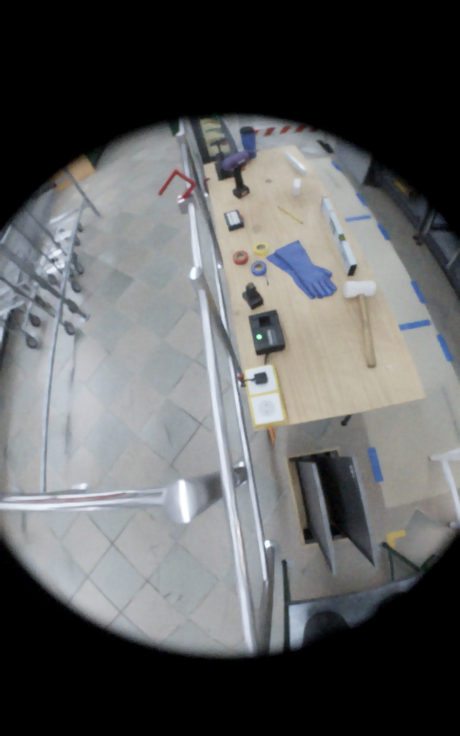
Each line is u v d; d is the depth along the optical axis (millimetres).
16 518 1641
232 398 1589
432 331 1449
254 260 947
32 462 1755
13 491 1709
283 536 1293
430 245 1515
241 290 916
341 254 861
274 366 800
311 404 740
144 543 1421
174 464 1535
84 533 1509
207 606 1246
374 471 1294
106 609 1325
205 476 620
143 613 1286
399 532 1173
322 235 924
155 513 1465
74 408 1816
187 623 1229
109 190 2722
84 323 2061
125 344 1894
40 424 1843
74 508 569
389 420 1356
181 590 1298
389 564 1132
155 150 2867
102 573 1406
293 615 802
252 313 876
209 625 1207
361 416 1399
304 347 799
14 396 1998
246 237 994
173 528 1418
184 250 2078
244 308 889
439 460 1145
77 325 2073
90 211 2647
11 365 2126
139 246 2221
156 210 2354
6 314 1908
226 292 1850
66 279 1874
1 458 1835
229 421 1548
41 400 1912
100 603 1343
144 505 541
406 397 688
